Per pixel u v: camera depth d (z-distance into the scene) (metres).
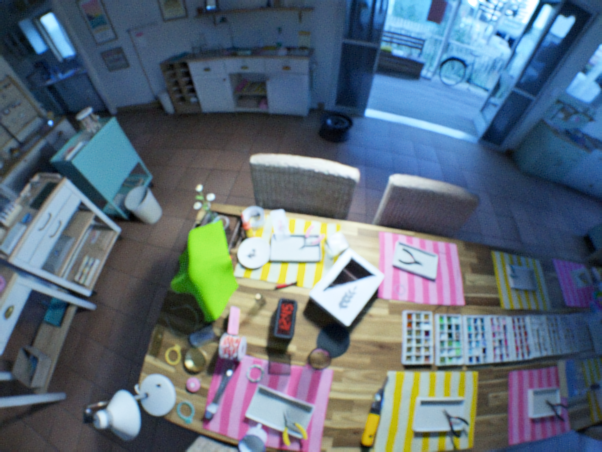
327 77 2.513
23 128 1.581
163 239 1.802
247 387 0.674
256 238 0.973
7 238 0.777
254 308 0.834
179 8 1.776
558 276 0.890
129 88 2.763
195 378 0.675
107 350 1.255
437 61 3.841
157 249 1.748
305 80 2.214
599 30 0.984
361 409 0.640
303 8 1.675
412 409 0.628
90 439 0.876
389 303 0.853
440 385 0.668
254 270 0.915
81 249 1.548
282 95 2.429
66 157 1.158
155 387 0.619
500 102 2.183
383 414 0.625
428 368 0.709
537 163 2.283
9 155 1.456
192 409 0.609
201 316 0.803
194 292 0.705
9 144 1.493
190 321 0.789
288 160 0.915
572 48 1.263
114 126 1.416
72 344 1.222
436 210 0.949
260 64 2.094
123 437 0.293
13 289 0.744
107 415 0.283
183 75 2.438
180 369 0.686
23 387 0.936
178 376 0.671
